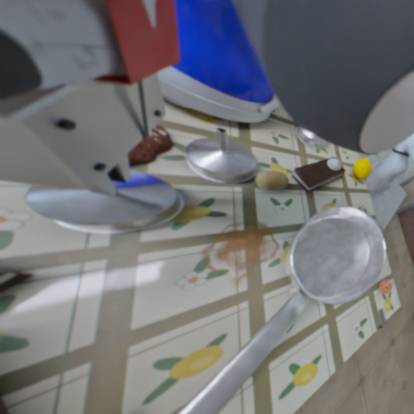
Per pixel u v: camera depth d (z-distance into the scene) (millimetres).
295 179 328
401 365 1067
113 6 52
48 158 72
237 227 236
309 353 244
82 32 52
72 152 79
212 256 207
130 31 60
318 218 310
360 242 394
